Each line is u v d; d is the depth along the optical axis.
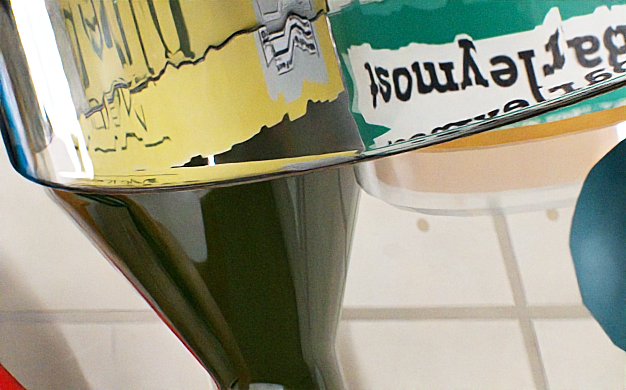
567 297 0.431
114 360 0.533
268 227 0.348
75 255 0.525
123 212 0.349
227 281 0.352
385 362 0.472
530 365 0.445
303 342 0.368
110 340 0.531
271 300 0.358
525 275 0.435
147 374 0.527
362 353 0.475
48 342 0.547
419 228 0.448
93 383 0.542
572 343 0.435
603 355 0.431
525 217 0.429
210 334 0.365
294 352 0.368
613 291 0.090
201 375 0.514
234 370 0.370
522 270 0.435
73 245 0.524
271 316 0.360
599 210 0.090
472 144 0.266
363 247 0.461
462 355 0.456
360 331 0.473
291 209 0.350
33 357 0.554
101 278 0.523
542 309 0.436
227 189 0.338
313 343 0.371
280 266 0.354
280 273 0.355
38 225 0.530
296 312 0.363
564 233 0.424
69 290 0.533
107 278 0.521
